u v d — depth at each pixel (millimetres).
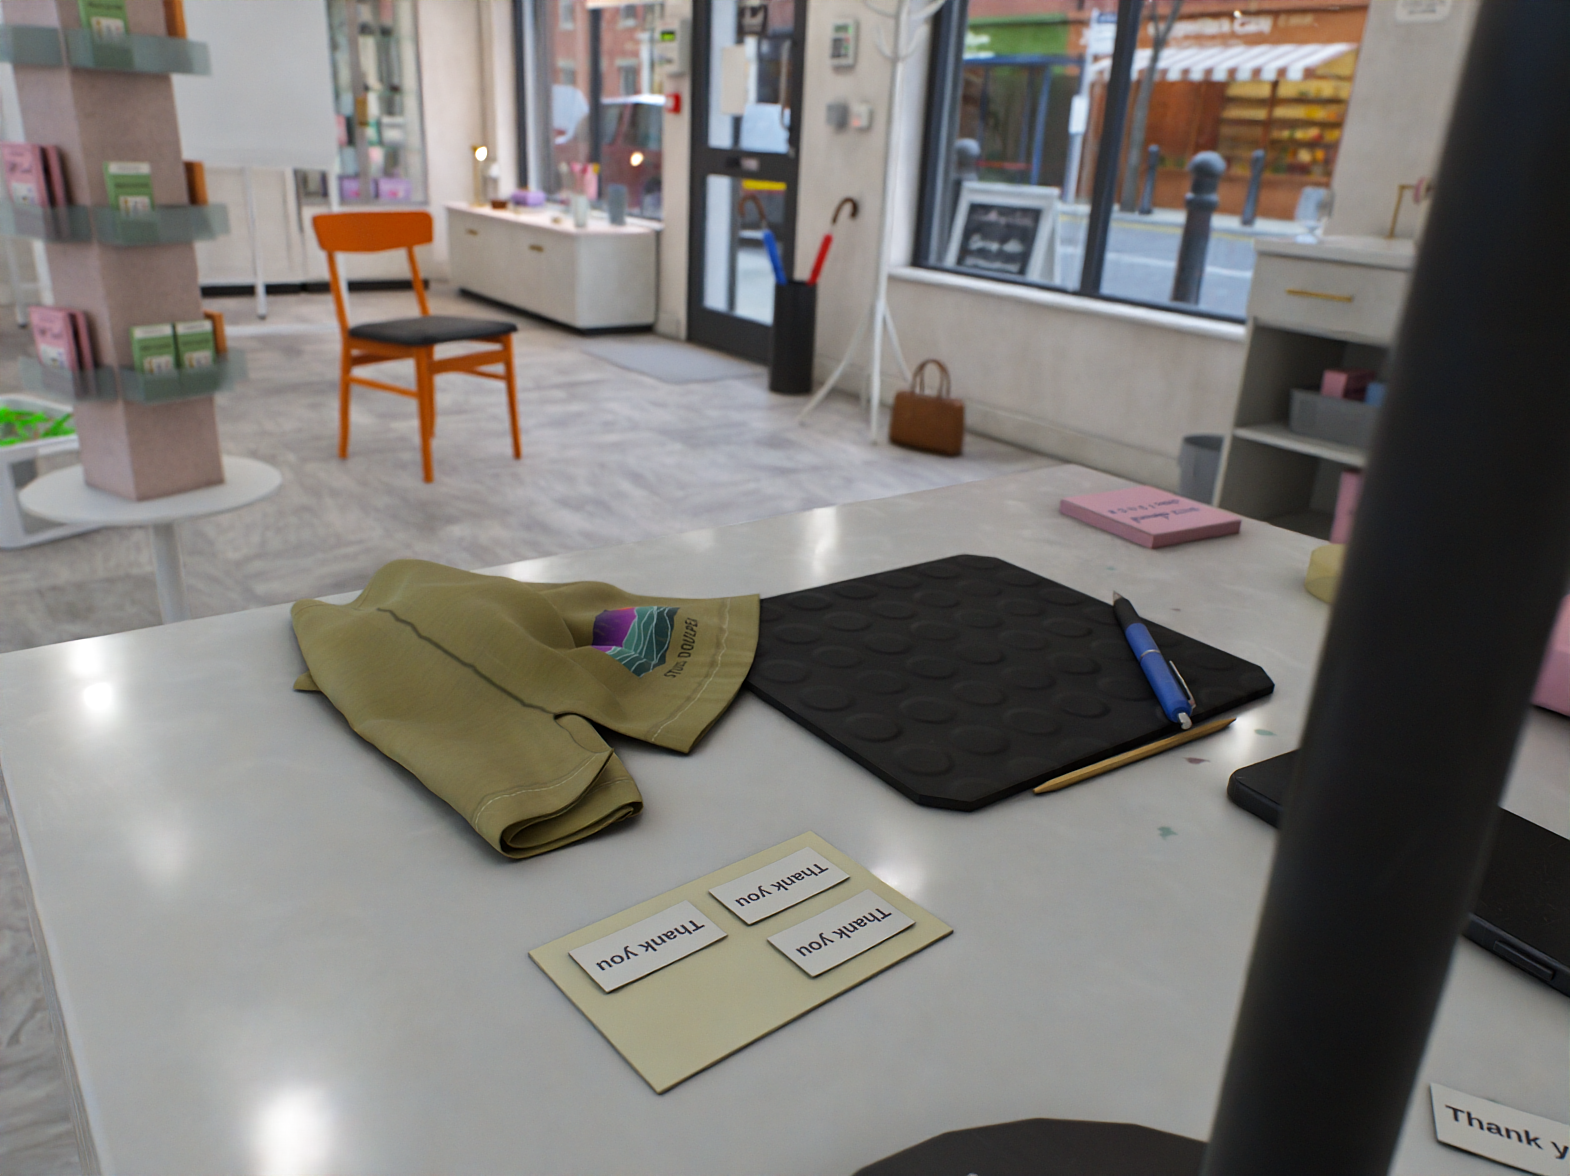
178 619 2314
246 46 4652
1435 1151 283
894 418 4515
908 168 4941
